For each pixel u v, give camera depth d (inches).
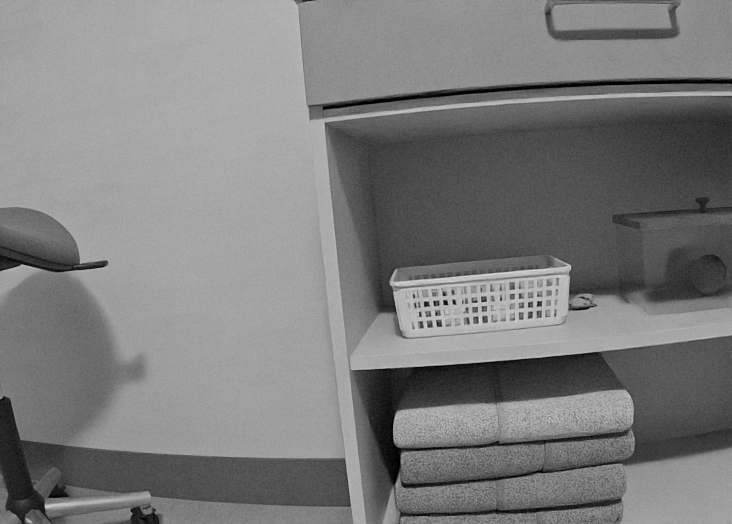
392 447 41.08
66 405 48.28
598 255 39.40
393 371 42.57
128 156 44.62
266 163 42.89
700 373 38.93
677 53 24.02
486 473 29.94
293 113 42.19
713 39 23.59
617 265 39.25
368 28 26.25
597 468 29.41
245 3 41.85
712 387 38.86
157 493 47.41
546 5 24.08
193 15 42.58
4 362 49.12
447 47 25.79
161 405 46.50
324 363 43.81
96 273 46.19
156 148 44.16
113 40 43.86
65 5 44.30
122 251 45.56
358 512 29.57
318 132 27.77
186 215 44.31
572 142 38.87
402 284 30.79
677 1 22.42
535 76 25.31
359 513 29.57
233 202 43.60
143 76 43.74
